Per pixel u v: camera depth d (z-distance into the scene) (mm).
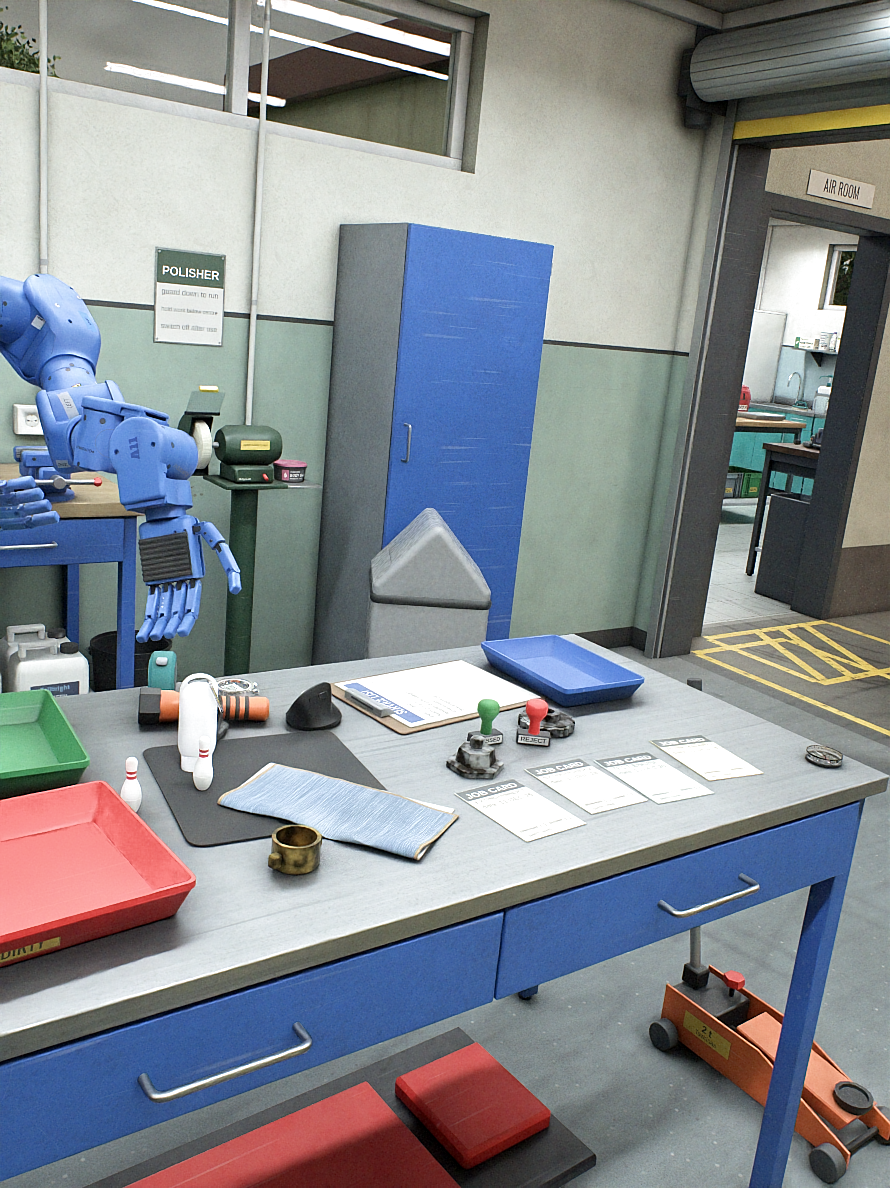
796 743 1711
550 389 4402
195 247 3410
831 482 5828
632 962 2531
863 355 5613
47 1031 906
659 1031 2223
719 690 4575
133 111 3195
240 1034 1031
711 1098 2102
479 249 3472
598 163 4237
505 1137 1794
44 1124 932
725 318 4597
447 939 1161
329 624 3936
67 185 3145
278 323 3639
